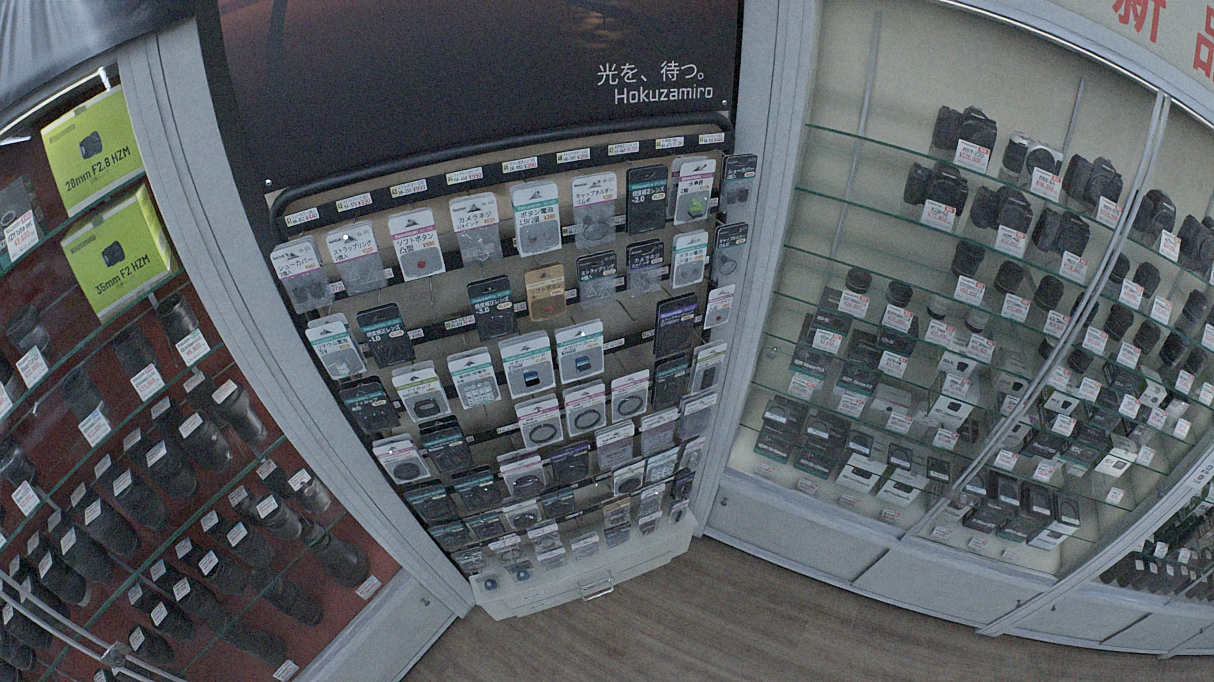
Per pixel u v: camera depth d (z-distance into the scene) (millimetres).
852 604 1341
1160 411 513
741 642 1282
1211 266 346
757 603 1402
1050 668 833
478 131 595
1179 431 472
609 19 573
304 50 426
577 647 1289
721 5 618
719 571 1524
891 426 986
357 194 539
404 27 471
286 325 605
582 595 1345
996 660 974
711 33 641
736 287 958
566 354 736
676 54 643
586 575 1271
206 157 414
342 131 509
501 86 571
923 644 1136
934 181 739
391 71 496
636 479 1055
